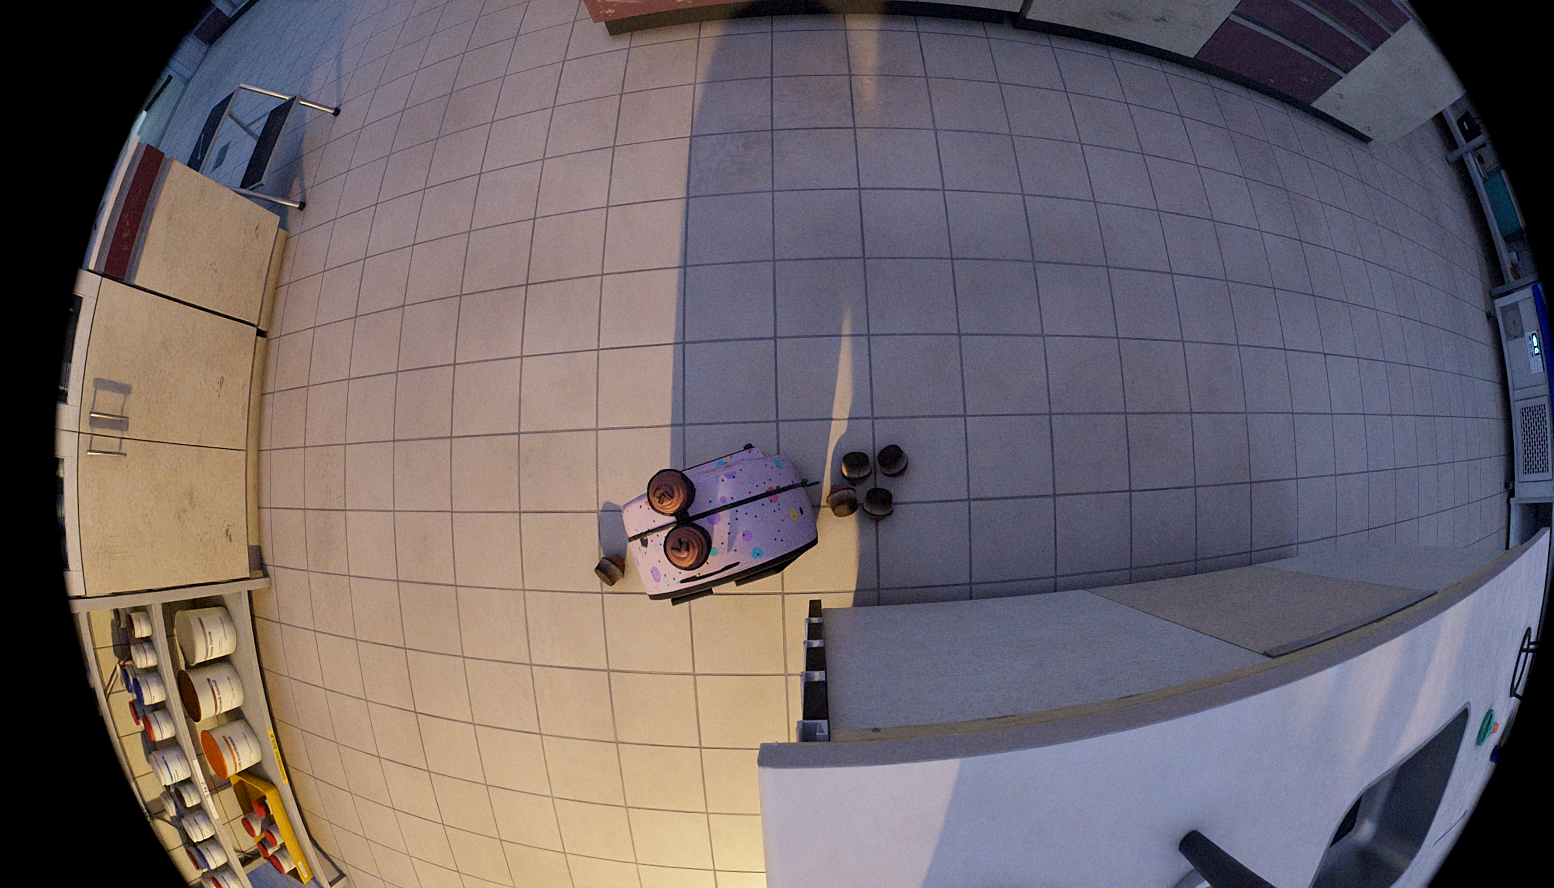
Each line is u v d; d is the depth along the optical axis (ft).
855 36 4.210
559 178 4.162
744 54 4.211
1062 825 0.994
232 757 2.958
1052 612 2.665
